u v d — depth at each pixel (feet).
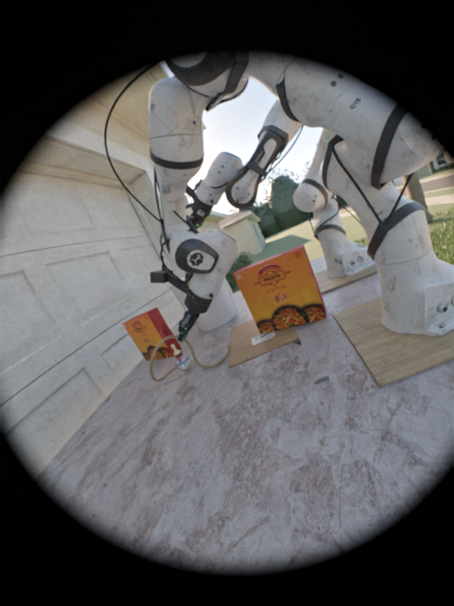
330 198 2.537
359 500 0.622
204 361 2.350
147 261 5.715
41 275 2.839
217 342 2.694
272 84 0.890
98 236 4.265
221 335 2.859
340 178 1.175
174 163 1.218
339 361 1.376
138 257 5.395
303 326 2.060
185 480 1.027
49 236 3.133
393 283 1.200
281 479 0.839
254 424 1.219
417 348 1.082
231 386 1.690
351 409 1.004
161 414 1.734
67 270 3.325
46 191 3.238
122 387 2.710
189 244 1.601
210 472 1.022
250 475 0.919
